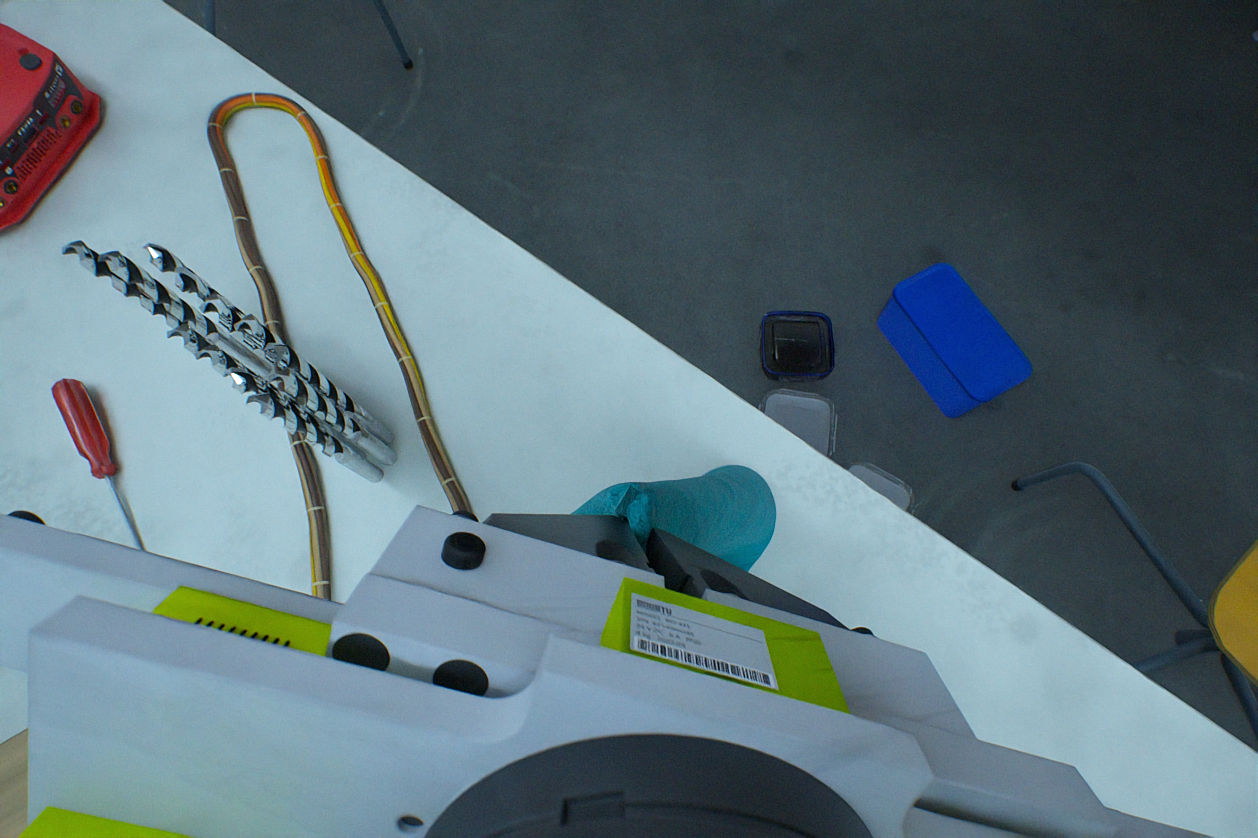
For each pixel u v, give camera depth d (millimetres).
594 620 92
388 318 428
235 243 456
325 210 466
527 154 1594
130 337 432
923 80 1681
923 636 377
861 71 1689
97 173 474
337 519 395
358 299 443
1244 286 1496
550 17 1737
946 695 105
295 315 439
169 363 427
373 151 482
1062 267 1507
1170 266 1511
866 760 69
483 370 427
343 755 68
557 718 67
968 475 1346
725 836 58
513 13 1741
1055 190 1576
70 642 63
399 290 446
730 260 1504
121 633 65
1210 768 356
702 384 426
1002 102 1661
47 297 441
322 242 457
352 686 69
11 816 329
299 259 452
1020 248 1522
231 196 457
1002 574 1282
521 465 407
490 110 1636
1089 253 1520
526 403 420
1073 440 1372
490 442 412
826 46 1715
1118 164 1602
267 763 69
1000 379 1273
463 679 78
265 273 441
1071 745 359
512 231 1523
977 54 1711
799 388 1404
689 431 415
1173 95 1674
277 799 71
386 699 69
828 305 1469
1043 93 1671
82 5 526
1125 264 1511
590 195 1557
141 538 390
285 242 457
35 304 439
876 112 1646
